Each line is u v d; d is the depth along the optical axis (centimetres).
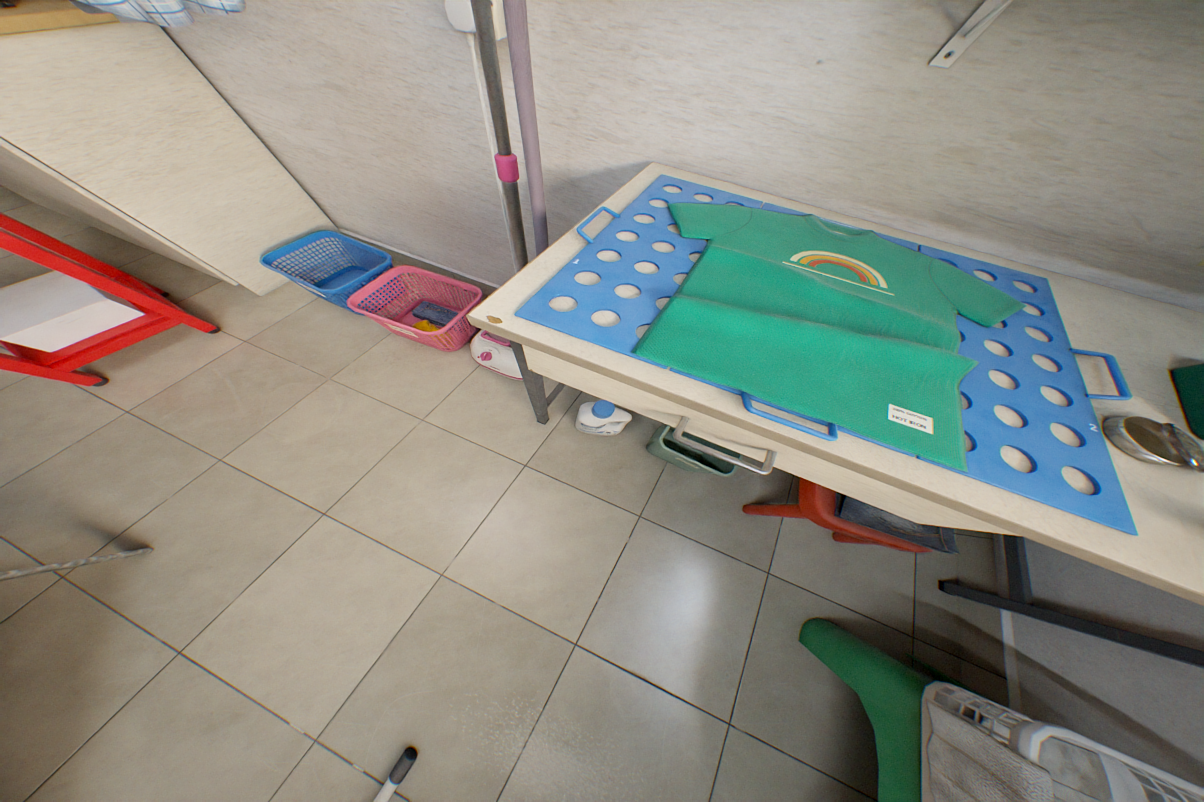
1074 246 47.1
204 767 64.0
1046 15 32.0
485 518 92.4
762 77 44.2
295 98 82.2
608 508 96.4
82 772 62.5
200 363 111.5
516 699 72.7
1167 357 41.1
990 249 51.6
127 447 94.9
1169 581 26.3
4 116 68.1
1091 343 41.4
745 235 47.0
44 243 96.2
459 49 56.3
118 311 99.2
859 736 73.9
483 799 64.6
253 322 122.5
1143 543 27.8
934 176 46.3
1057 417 33.9
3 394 100.4
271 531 86.4
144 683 69.5
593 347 34.6
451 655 75.9
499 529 91.1
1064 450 31.8
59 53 69.2
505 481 98.3
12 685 67.8
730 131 51.3
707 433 41.9
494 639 78.1
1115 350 41.0
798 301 40.0
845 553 94.9
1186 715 55.9
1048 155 40.2
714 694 75.8
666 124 54.0
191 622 75.4
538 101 58.9
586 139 61.7
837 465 34.1
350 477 95.4
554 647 78.1
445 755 67.4
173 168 91.5
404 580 82.9
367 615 78.6
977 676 79.0
